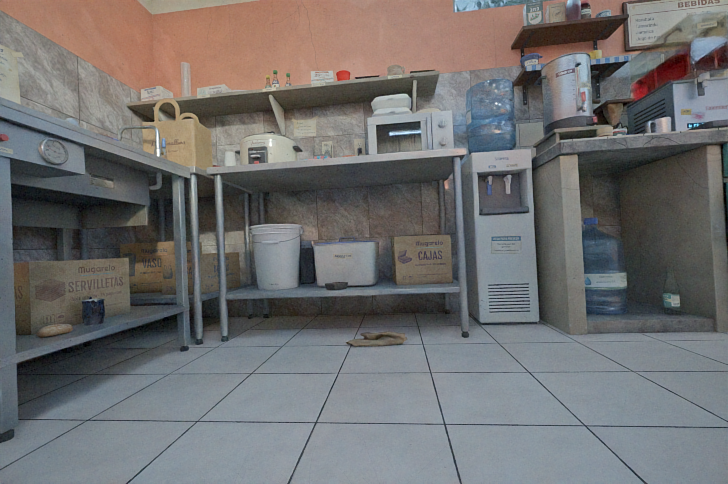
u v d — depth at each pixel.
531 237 1.714
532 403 0.891
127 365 1.364
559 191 1.526
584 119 1.650
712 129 1.409
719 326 1.431
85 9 1.845
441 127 1.734
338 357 1.341
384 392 1.000
